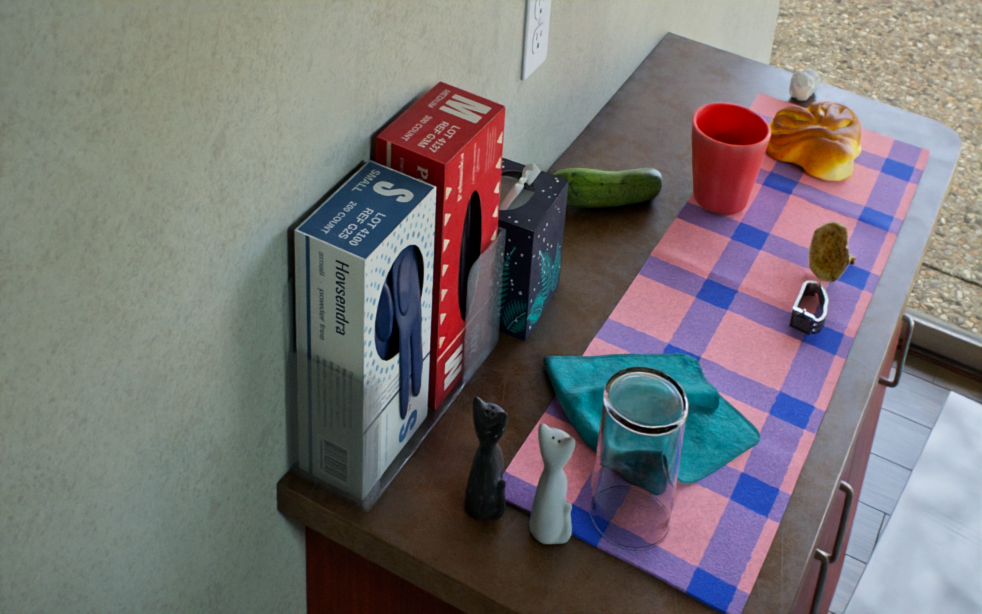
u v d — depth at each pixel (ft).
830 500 4.447
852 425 4.747
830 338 5.116
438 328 4.447
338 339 4.001
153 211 3.306
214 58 3.376
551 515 4.109
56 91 2.871
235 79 3.487
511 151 5.465
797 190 5.918
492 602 4.001
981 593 4.449
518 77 5.324
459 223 4.371
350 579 4.569
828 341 5.100
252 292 3.849
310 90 3.855
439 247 4.296
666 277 5.343
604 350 4.936
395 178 4.169
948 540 4.629
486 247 4.649
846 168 6.025
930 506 4.754
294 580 4.614
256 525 4.247
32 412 3.077
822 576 4.782
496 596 4.002
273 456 4.232
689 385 4.785
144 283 3.350
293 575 4.596
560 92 5.826
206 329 3.673
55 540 3.285
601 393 4.639
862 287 5.400
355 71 4.073
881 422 9.532
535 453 4.484
